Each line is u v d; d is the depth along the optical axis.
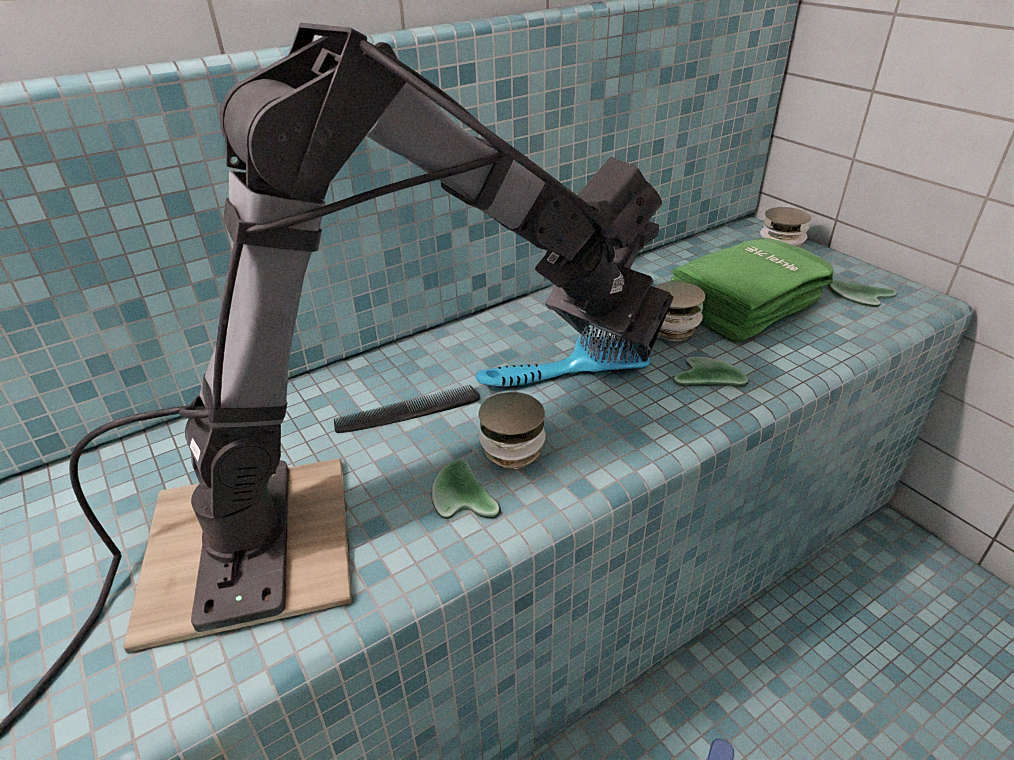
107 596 0.615
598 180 0.697
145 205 0.690
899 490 1.214
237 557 0.630
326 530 0.665
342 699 0.600
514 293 1.023
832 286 1.028
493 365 0.899
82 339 0.719
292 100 0.452
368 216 0.830
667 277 1.078
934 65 0.937
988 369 1.015
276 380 0.555
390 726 0.665
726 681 0.973
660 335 0.937
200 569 0.620
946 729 0.914
